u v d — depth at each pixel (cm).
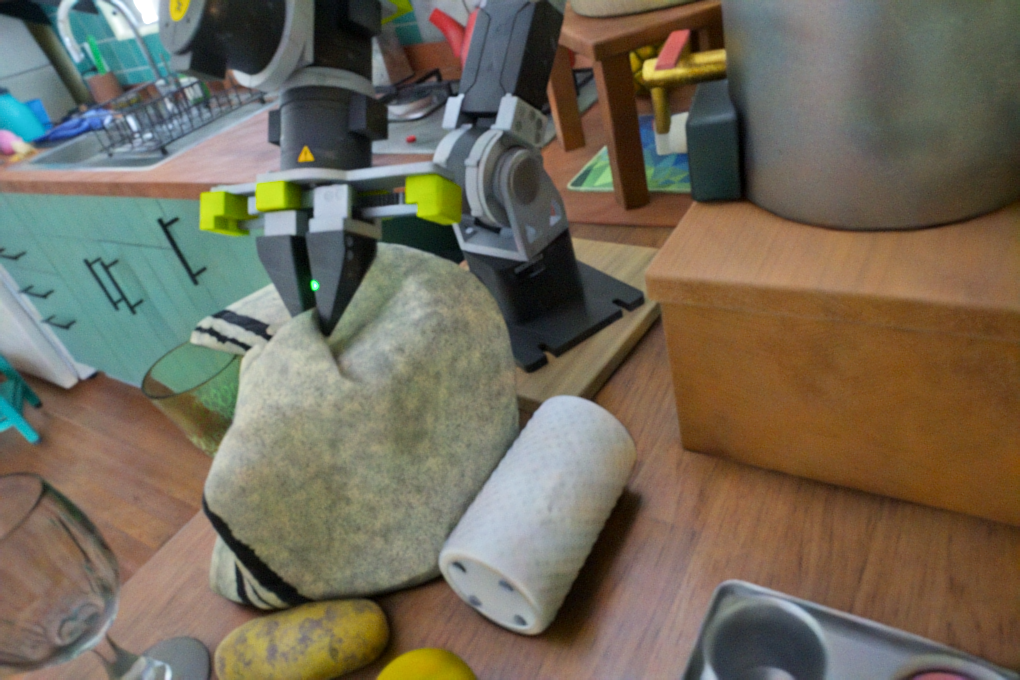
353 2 38.7
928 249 33.1
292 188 39.4
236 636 37.6
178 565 47.5
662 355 53.8
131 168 150.3
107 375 263.6
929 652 30.8
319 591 39.9
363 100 38.9
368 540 39.6
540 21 51.2
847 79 31.5
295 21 36.0
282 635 36.7
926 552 35.4
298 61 37.4
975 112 30.8
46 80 236.6
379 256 44.8
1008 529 35.4
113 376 260.2
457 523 40.0
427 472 38.8
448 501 39.6
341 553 39.3
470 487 40.1
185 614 43.7
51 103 238.6
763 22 33.2
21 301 239.0
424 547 39.8
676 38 39.5
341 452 36.8
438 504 39.4
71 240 184.5
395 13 42.6
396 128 124.1
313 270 38.6
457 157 51.6
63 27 177.8
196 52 34.4
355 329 41.9
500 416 41.2
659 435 46.9
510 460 38.9
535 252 55.0
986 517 36.0
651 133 92.8
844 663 31.7
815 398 37.2
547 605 33.9
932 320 30.6
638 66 102.3
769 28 33.0
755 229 38.4
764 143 37.0
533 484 36.6
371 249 40.4
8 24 227.1
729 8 35.8
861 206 34.7
